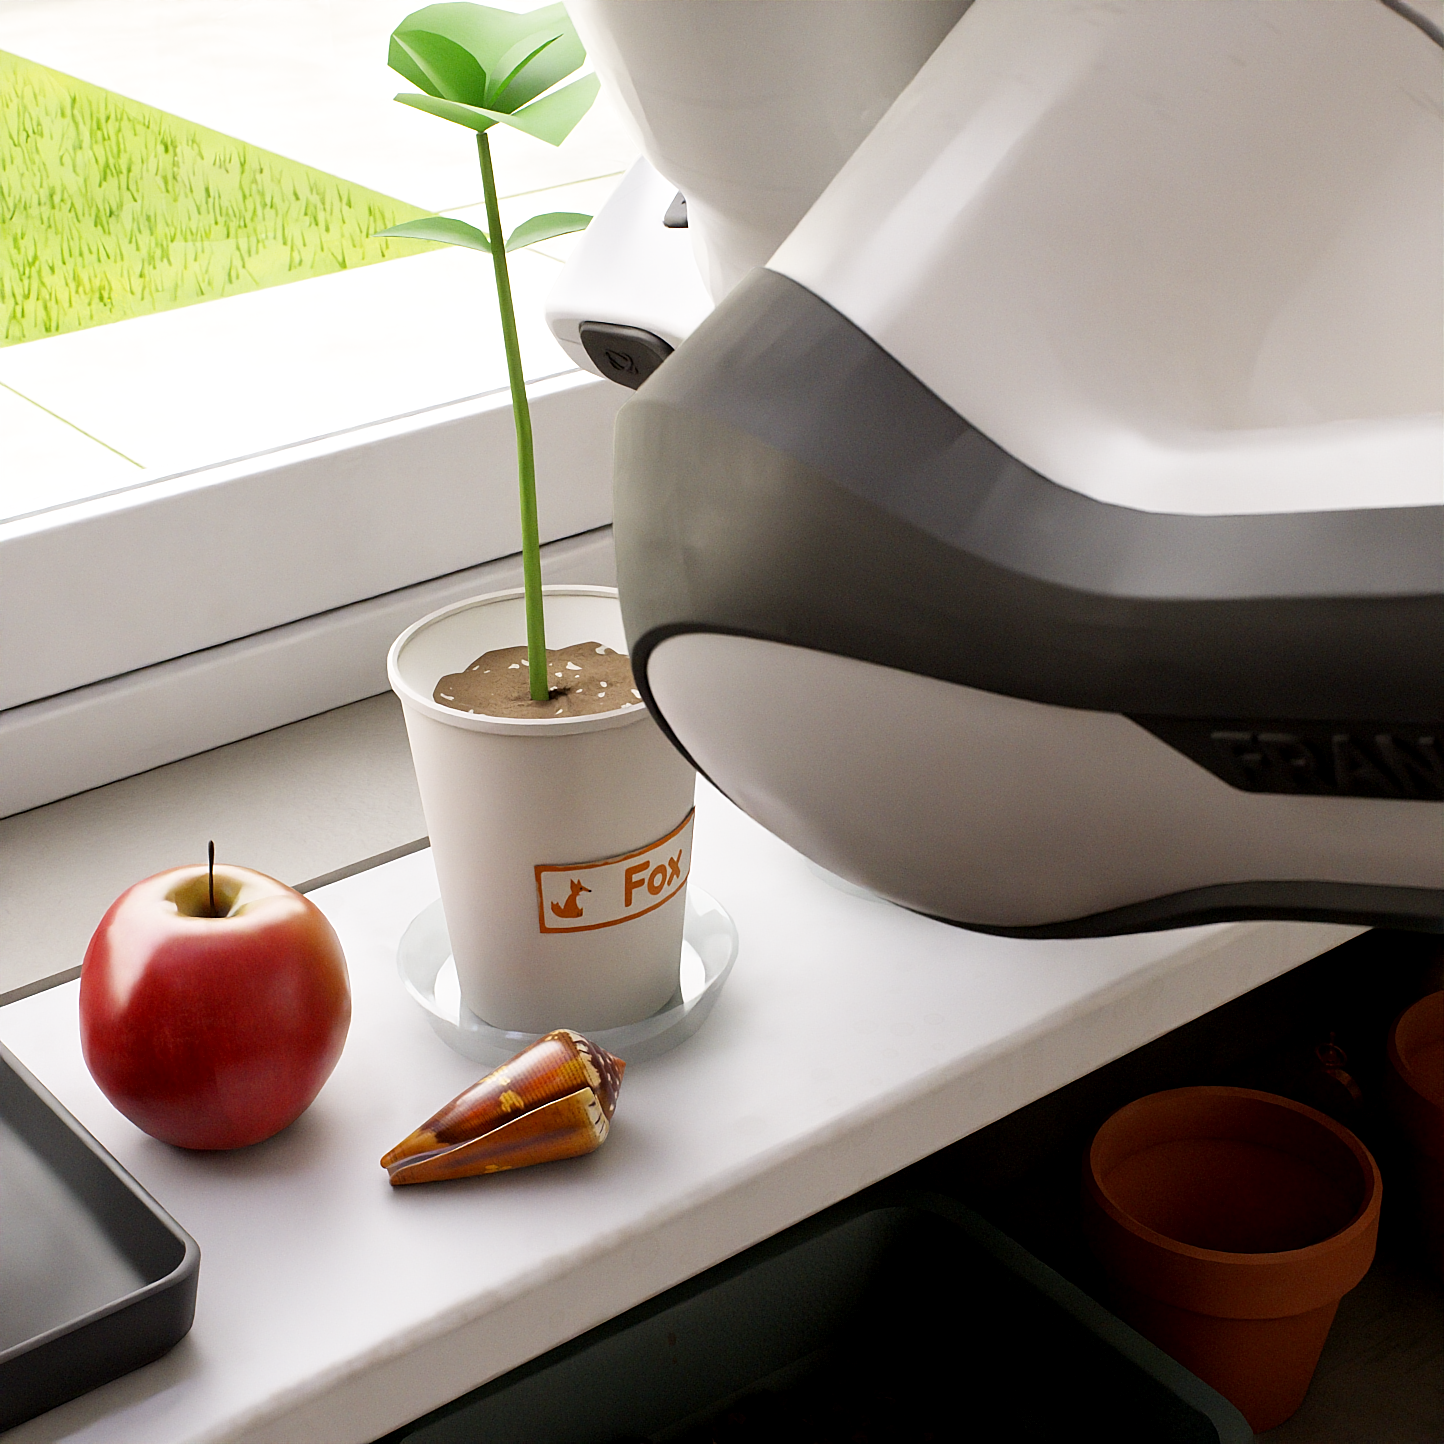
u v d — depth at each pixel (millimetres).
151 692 744
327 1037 574
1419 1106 820
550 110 522
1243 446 270
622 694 601
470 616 625
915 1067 610
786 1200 588
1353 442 259
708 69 376
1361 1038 990
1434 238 312
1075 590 273
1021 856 310
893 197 319
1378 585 245
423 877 695
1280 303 304
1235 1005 958
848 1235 744
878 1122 599
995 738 294
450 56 551
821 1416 730
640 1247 562
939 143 321
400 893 688
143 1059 558
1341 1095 922
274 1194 571
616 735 573
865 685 301
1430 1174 835
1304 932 682
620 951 606
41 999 645
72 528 718
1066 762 291
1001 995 636
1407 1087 824
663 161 406
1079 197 306
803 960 653
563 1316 555
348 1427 526
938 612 287
